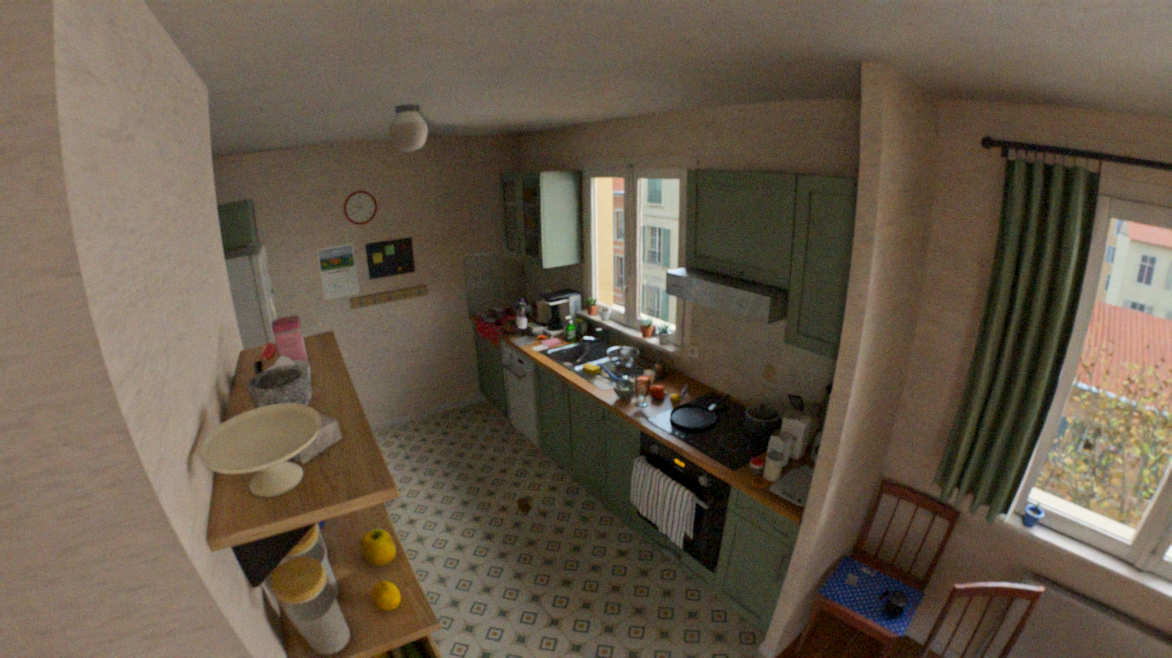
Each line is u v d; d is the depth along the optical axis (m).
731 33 1.018
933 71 1.070
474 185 3.969
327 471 0.685
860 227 1.275
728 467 2.001
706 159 2.461
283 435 0.631
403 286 3.832
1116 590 1.034
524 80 1.631
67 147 0.272
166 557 0.400
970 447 1.535
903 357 1.697
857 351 1.365
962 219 1.468
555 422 3.302
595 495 3.030
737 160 2.297
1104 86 0.740
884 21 0.774
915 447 1.790
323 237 3.327
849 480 1.669
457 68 1.351
